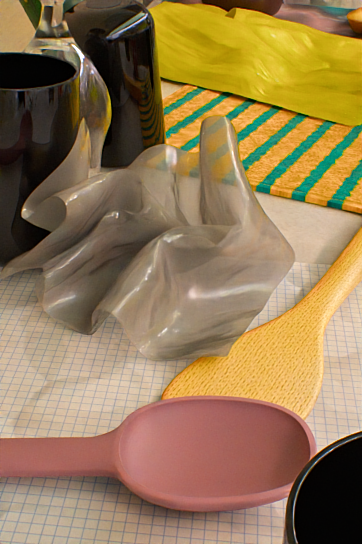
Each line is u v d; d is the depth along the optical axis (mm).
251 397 387
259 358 410
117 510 329
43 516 325
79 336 435
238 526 325
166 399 363
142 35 596
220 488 336
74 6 607
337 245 541
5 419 375
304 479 188
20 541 313
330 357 428
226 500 310
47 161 454
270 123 732
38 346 426
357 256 492
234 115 746
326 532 211
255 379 397
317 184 616
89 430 370
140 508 331
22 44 894
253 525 325
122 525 323
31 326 441
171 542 316
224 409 364
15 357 416
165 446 354
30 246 473
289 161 654
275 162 651
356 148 686
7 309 455
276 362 408
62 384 399
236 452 353
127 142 624
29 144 444
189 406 364
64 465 331
